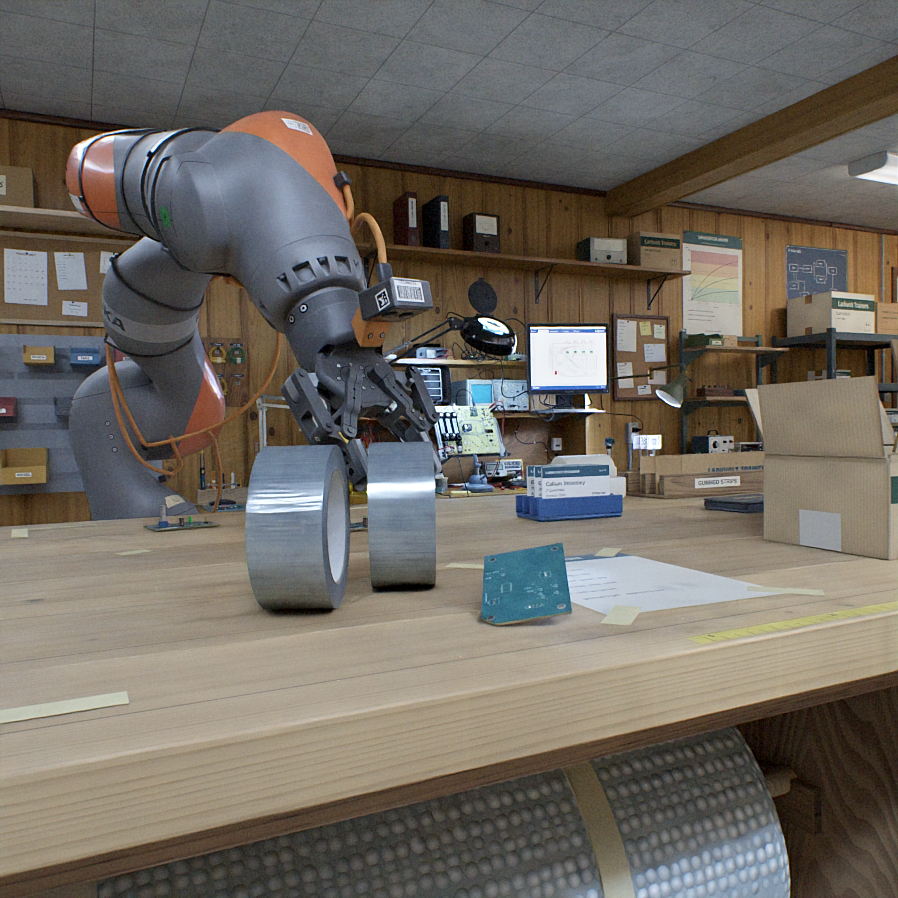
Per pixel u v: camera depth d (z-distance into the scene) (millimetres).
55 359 3088
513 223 3976
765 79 2872
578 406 3778
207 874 464
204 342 3325
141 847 346
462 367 3617
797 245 4841
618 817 566
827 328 4376
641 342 4326
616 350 4255
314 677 382
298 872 478
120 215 903
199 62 2652
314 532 476
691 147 3562
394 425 668
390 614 509
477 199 3885
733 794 609
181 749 304
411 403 661
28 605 559
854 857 727
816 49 2649
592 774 580
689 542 791
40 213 2855
